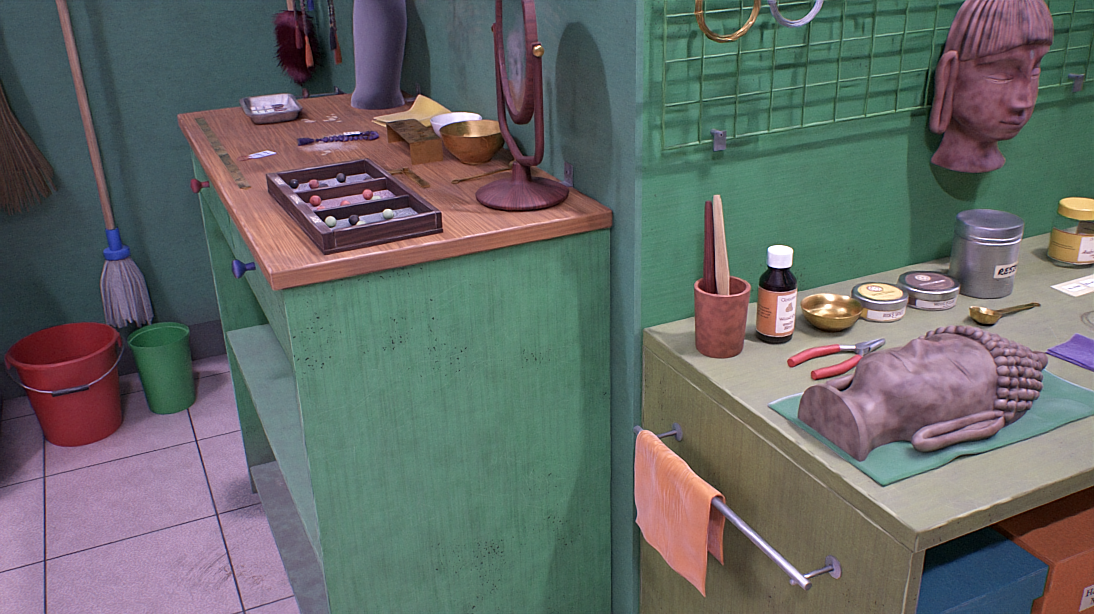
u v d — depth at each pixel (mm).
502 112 1373
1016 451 1008
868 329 1277
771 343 1249
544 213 1276
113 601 1897
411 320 1225
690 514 1151
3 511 2180
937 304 1317
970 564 1090
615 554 1505
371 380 1232
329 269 1147
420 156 1505
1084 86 1498
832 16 1256
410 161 1524
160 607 1877
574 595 1512
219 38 2553
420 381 1262
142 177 2595
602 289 1330
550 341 1325
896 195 1414
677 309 1319
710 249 1202
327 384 1208
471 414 1313
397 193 1331
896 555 926
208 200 1794
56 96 2443
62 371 2313
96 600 1901
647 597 1456
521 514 1410
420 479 1316
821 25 1253
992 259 1328
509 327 1289
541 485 1407
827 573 1033
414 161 1505
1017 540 1130
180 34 2511
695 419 1222
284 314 1165
